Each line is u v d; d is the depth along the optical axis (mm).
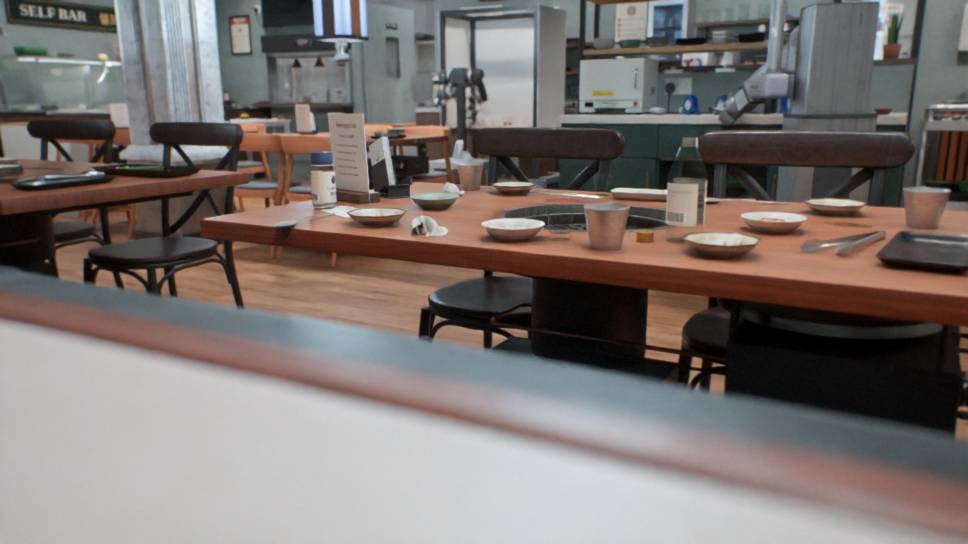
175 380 306
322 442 249
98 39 8364
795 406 1183
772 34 2869
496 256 1278
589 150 2138
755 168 4002
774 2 2848
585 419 258
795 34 2932
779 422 380
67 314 391
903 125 3250
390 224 1523
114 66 8556
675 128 3696
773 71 2887
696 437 244
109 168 2542
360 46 8707
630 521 202
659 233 1410
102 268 2652
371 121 8943
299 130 5434
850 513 206
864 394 1131
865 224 1490
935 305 975
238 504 212
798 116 2737
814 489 213
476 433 255
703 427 372
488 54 7071
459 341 3142
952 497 209
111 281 4234
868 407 1132
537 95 6286
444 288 2146
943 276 1061
